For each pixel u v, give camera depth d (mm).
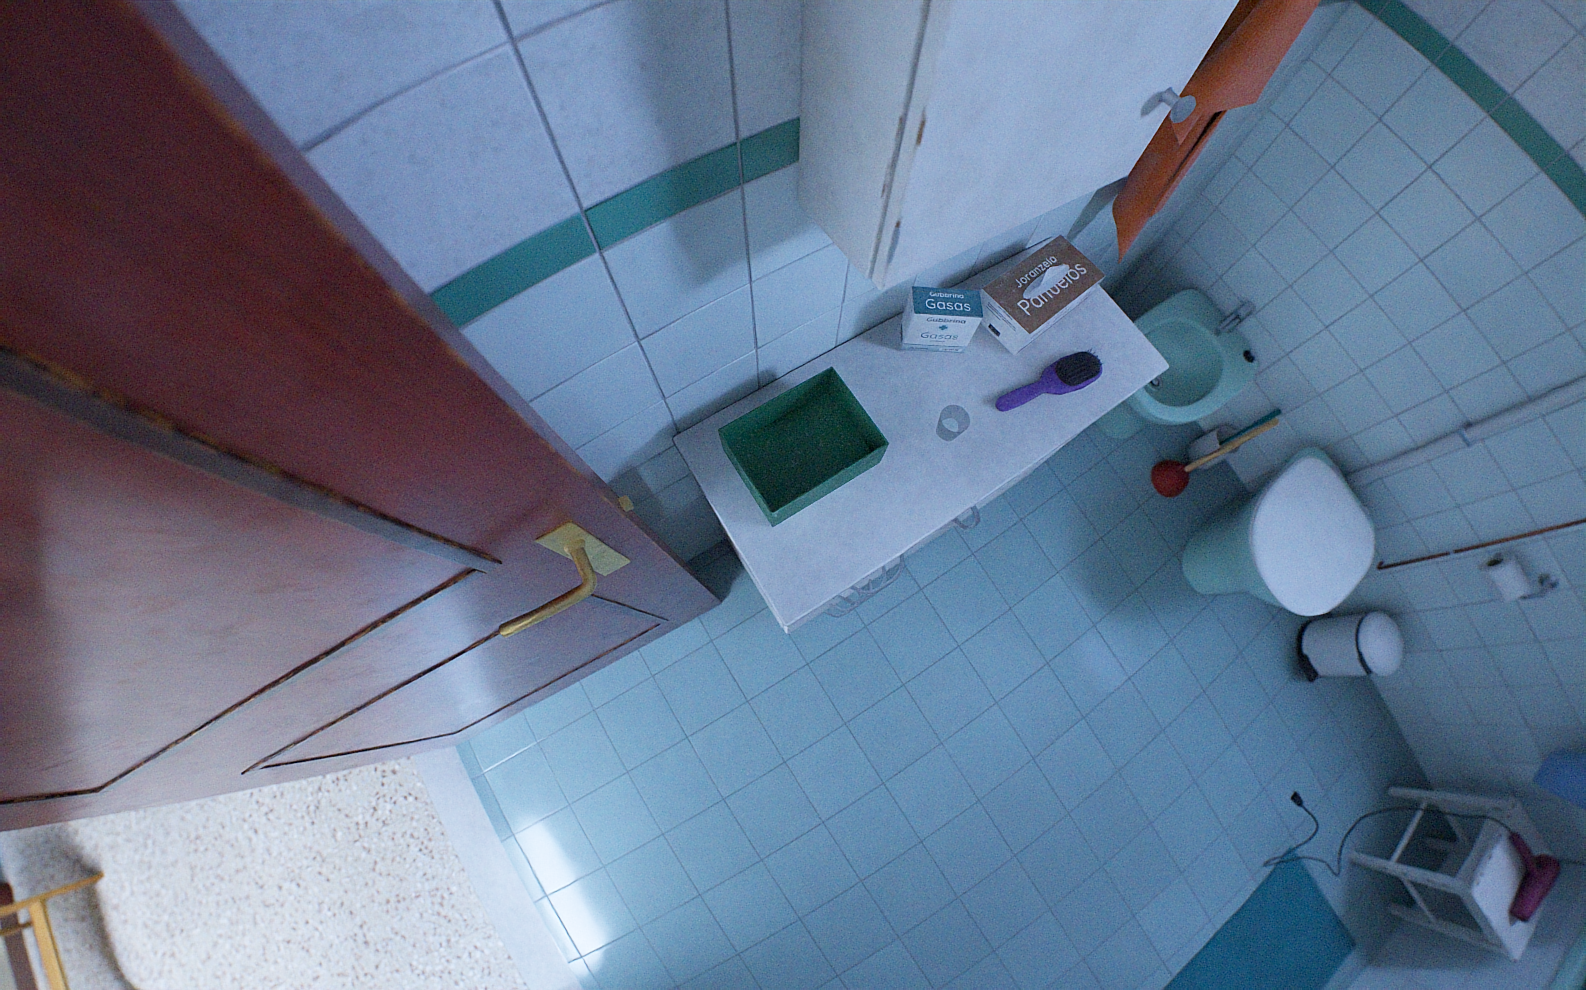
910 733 1461
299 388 227
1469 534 1008
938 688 1498
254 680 440
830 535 822
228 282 165
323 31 212
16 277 110
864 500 838
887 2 286
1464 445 952
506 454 379
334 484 297
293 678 477
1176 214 1351
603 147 382
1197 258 1436
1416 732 1329
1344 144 912
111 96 97
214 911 1235
